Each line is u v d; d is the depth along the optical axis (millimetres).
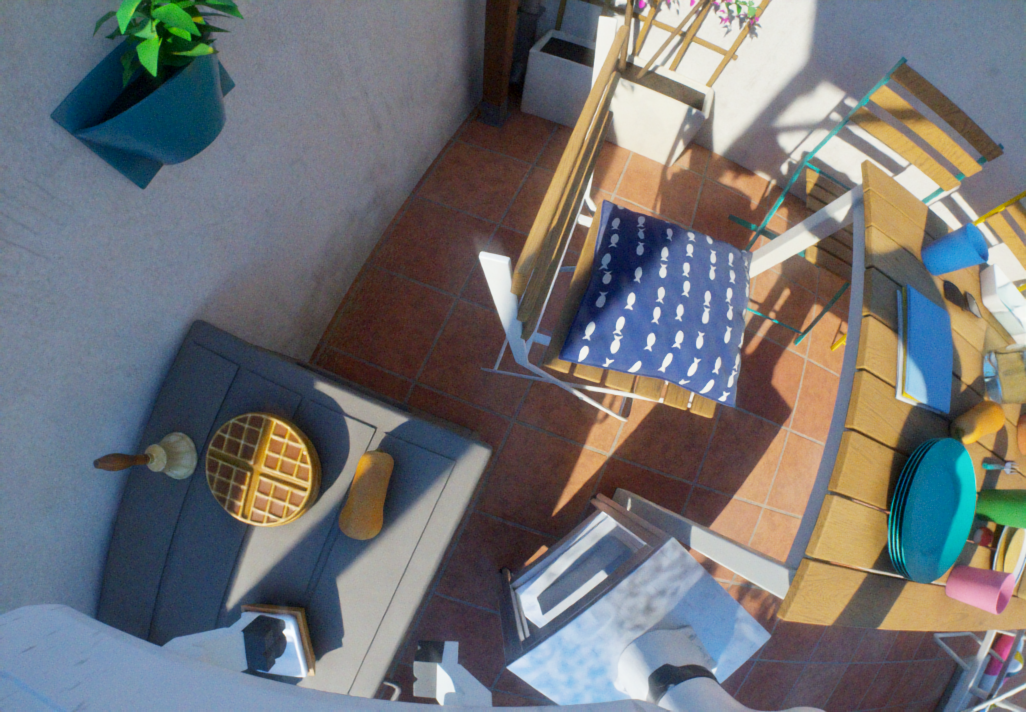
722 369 583
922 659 993
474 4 808
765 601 1020
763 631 575
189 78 258
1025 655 1008
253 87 422
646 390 646
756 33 783
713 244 622
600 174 1253
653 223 621
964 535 321
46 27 129
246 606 412
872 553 343
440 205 1175
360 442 509
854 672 973
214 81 302
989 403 362
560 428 1077
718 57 925
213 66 284
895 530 325
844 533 345
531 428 1070
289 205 663
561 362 642
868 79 725
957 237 367
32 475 295
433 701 879
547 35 1016
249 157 501
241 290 645
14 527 263
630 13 837
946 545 323
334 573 469
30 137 181
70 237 280
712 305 586
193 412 491
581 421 1086
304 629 418
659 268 593
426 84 875
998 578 265
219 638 88
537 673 534
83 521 393
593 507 1042
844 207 547
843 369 464
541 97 1180
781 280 1245
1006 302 459
